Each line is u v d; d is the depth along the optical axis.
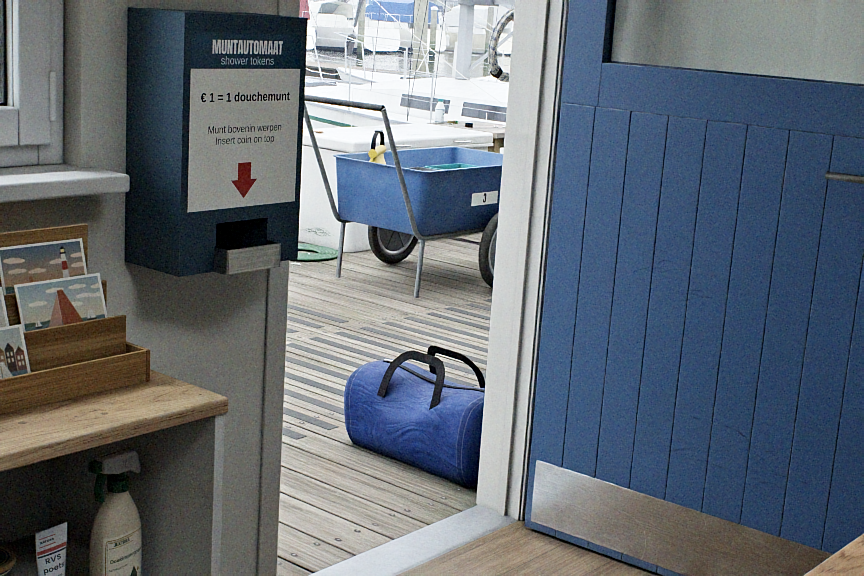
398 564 3.108
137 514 1.983
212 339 2.460
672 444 3.064
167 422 1.820
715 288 2.939
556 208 3.177
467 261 6.805
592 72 3.062
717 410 2.978
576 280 3.169
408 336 5.221
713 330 2.957
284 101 2.276
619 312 3.106
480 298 5.978
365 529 3.310
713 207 2.915
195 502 1.962
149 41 2.138
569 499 3.271
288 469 3.689
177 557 2.009
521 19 3.211
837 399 2.795
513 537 3.319
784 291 2.837
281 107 2.273
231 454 2.558
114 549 1.942
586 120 3.090
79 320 1.934
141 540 2.002
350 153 6.720
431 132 7.357
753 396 2.917
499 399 3.415
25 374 1.785
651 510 3.125
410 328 5.344
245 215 2.258
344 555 3.148
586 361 3.184
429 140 7.119
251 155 2.240
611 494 3.190
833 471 2.823
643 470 3.124
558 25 3.143
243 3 2.358
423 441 3.668
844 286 2.751
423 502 3.513
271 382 2.593
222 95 2.164
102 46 2.143
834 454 2.817
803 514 2.881
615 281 3.101
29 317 1.872
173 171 2.141
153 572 2.056
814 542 2.873
